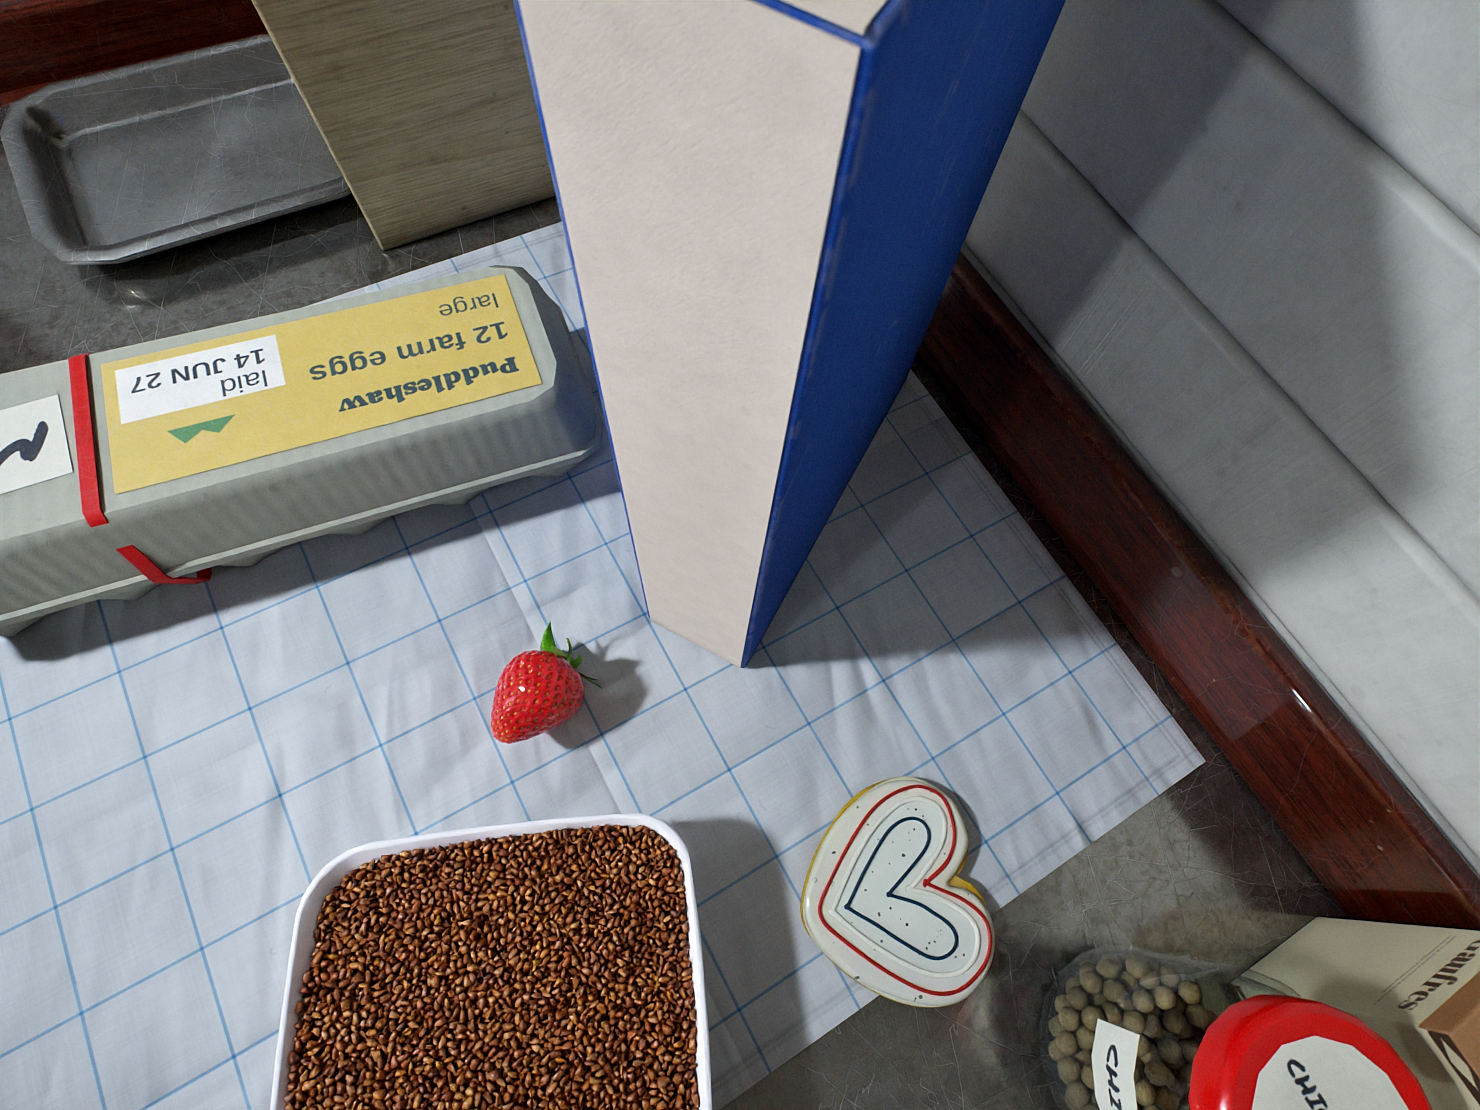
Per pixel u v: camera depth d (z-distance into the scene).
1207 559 0.330
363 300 0.337
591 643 0.359
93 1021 0.285
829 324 0.136
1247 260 0.262
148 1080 0.280
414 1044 0.263
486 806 0.327
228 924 0.301
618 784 0.336
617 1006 0.273
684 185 0.116
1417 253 0.218
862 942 0.312
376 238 0.428
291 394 0.315
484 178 0.430
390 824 0.321
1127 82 0.271
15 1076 0.276
